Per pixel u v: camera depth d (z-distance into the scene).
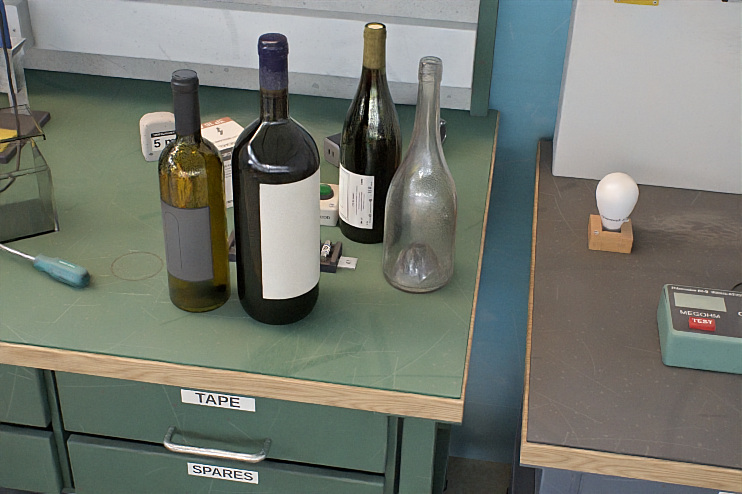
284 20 1.696
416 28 1.668
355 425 1.233
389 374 1.191
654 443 1.181
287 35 1.709
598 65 1.586
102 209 1.474
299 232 1.186
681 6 1.519
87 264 1.358
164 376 1.209
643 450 1.171
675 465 1.161
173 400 1.257
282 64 1.107
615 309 1.395
